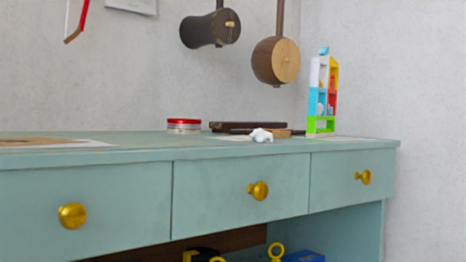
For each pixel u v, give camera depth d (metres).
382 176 1.111
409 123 1.226
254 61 1.234
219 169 0.766
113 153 0.631
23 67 0.940
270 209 0.855
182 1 1.187
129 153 0.647
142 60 1.121
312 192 0.935
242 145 0.804
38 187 0.572
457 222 1.139
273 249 1.388
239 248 1.367
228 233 1.334
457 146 1.138
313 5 1.452
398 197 1.249
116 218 0.645
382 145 1.093
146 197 0.676
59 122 0.996
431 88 1.183
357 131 1.339
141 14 1.111
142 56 1.120
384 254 1.280
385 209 1.277
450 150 1.150
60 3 0.982
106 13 1.051
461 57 1.131
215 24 1.039
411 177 1.222
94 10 1.032
